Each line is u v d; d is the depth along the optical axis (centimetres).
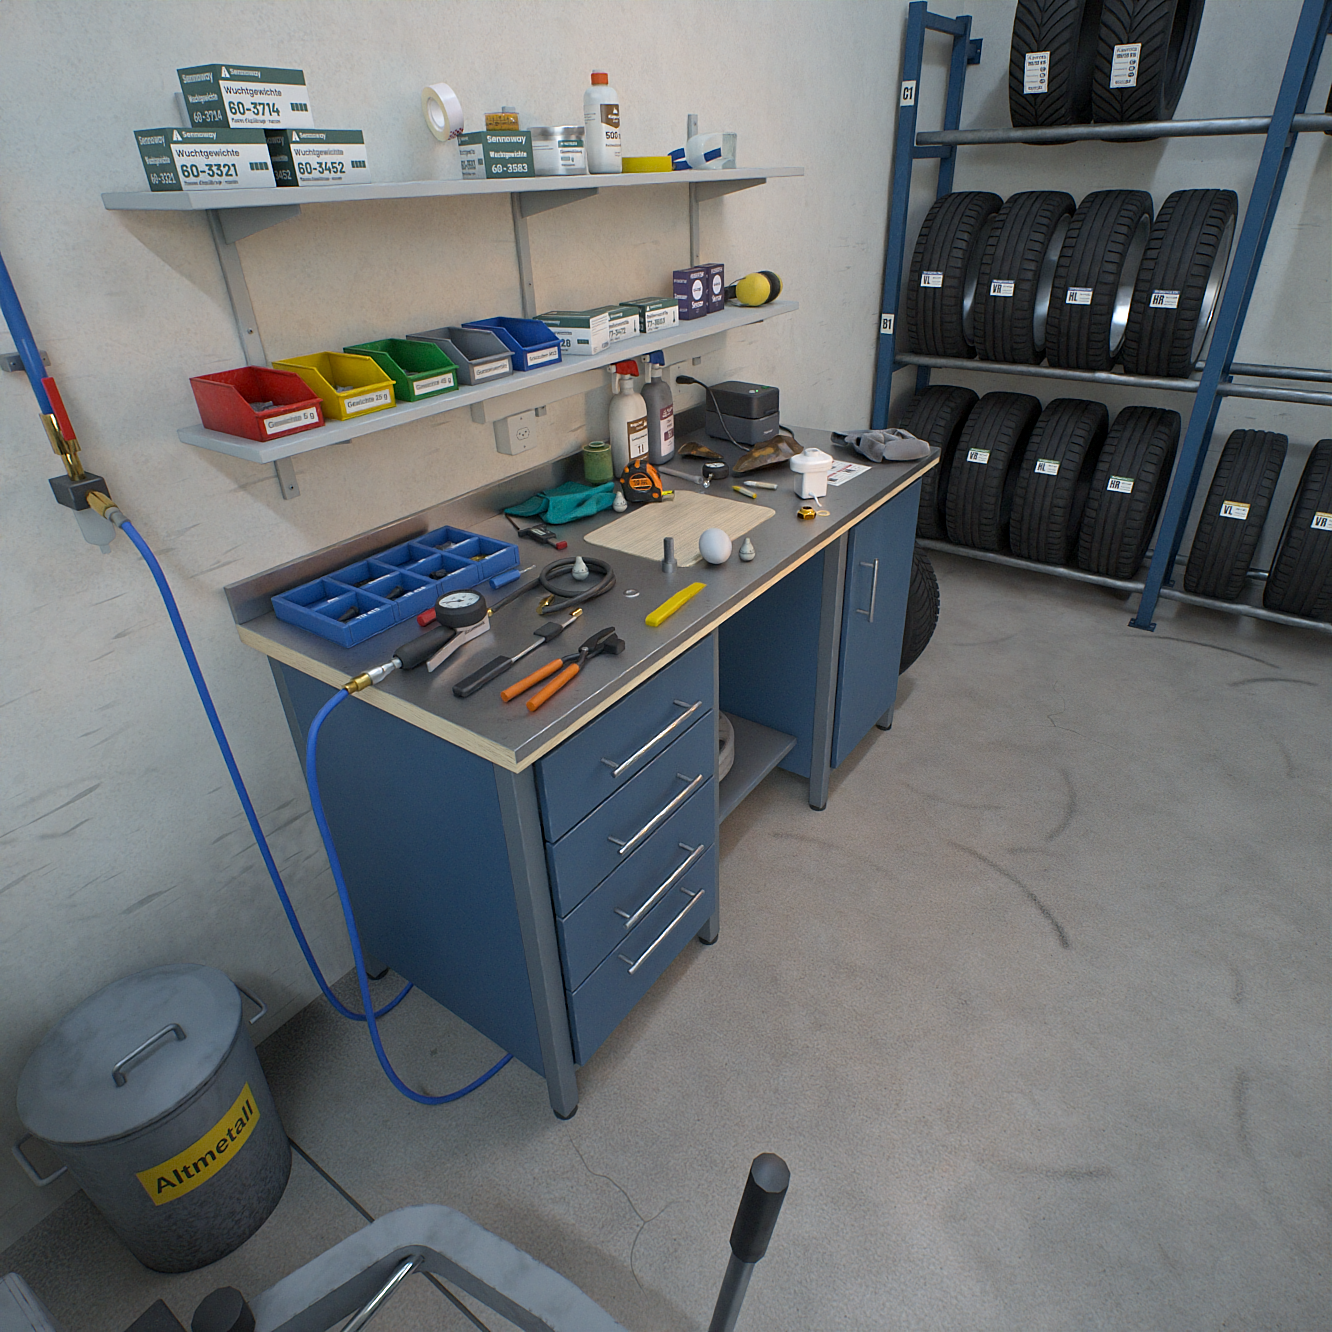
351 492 160.0
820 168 267.8
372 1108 164.0
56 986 139.3
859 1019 178.1
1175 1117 158.2
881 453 213.6
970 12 321.4
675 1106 162.7
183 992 137.7
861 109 279.1
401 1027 179.4
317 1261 108.4
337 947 187.8
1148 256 269.1
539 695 121.5
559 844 130.7
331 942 185.9
